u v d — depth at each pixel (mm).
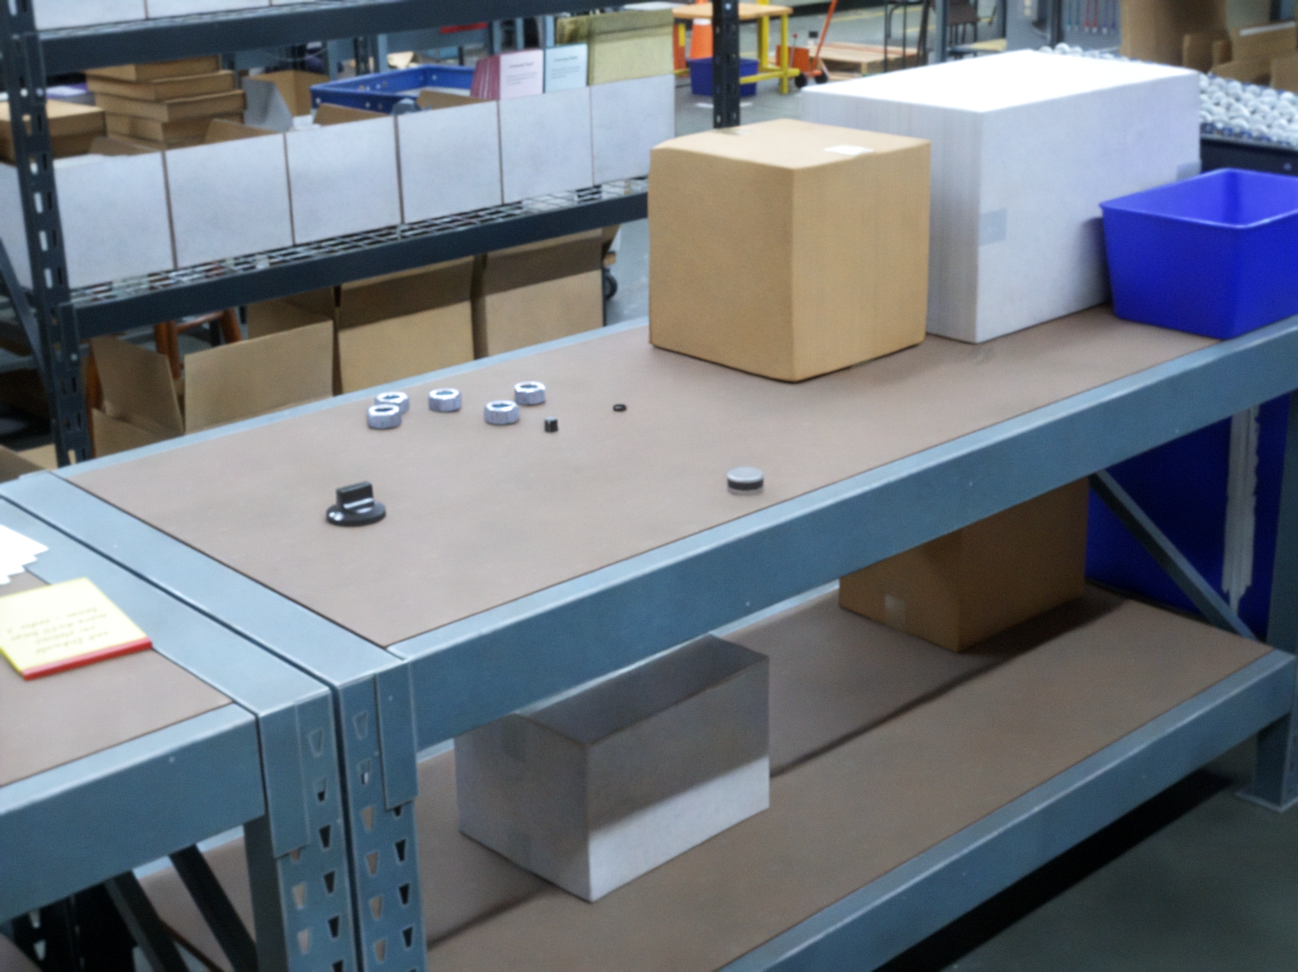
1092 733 2873
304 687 1757
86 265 3924
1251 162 4133
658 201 2720
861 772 2777
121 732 1677
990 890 2633
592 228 4647
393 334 4589
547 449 2384
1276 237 2765
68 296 3747
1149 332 2832
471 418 2512
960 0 11409
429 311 4646
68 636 1858
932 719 2930
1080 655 3134
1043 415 2470
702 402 2554
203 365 4161
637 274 6980
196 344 6211
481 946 2375
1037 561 3244
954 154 2727
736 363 2684
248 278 4018
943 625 3160
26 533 2151
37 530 2159
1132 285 2861
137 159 3945
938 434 2404
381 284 4502
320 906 1808
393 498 2229
